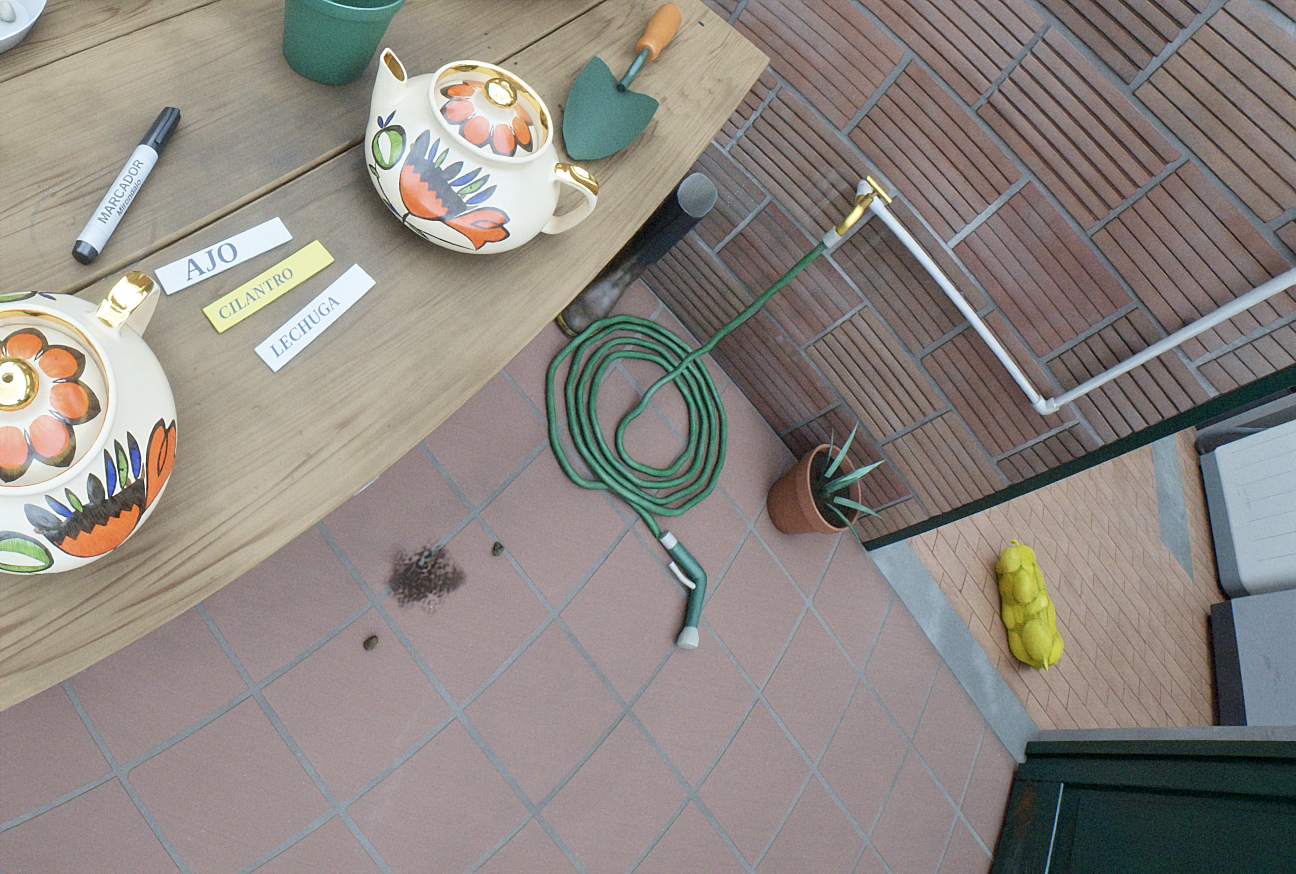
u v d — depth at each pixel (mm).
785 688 686
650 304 1310
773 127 954
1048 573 590
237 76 504
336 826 688
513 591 931
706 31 587
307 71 498
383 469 314
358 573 979
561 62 533
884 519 783
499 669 841
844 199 840
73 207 421
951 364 648
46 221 414
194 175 440
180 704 837
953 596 670
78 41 526
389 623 917
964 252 615
